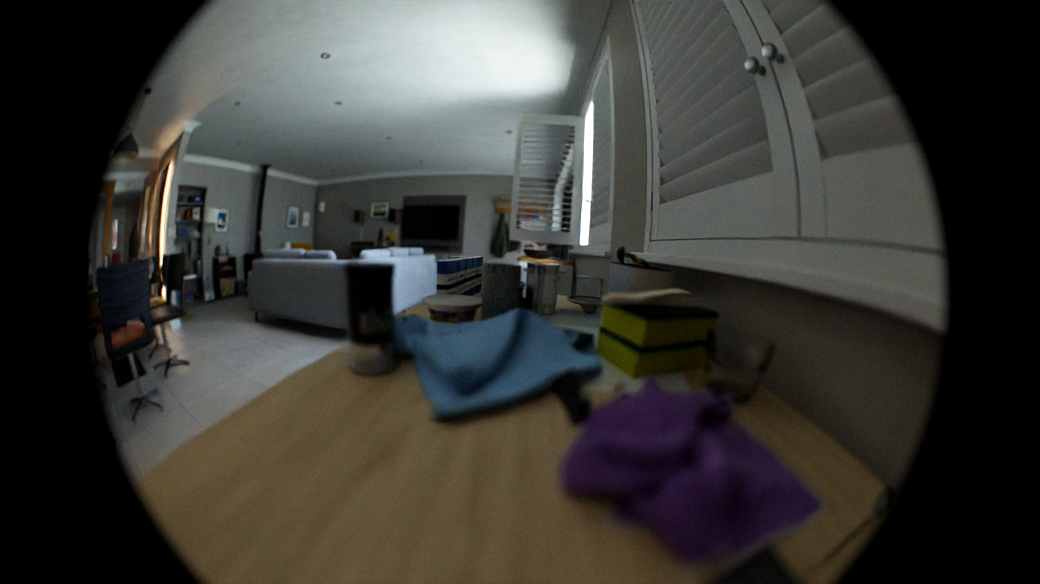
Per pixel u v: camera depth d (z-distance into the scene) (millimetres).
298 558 59
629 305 351
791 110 190
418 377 286
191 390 829
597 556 94
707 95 387
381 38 1243
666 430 150
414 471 151
